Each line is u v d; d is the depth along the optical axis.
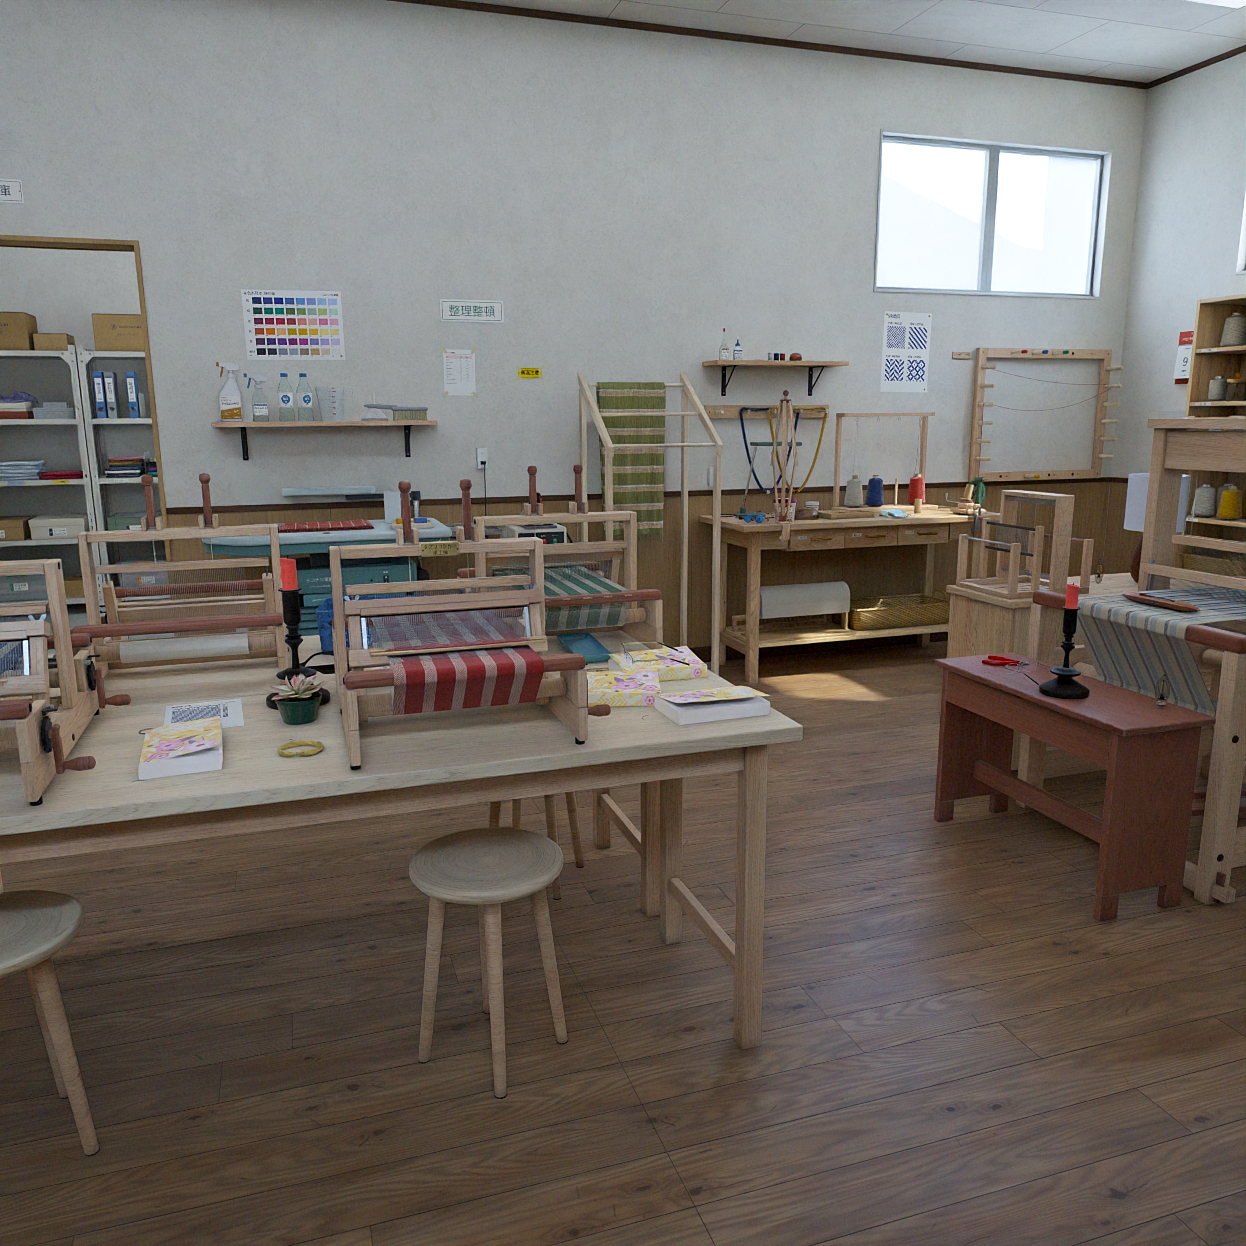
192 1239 1.624
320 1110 1.925
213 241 4.273
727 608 5.383
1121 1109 1.910
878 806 3.396
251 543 3.954
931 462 5.603
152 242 4.203
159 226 4.199
